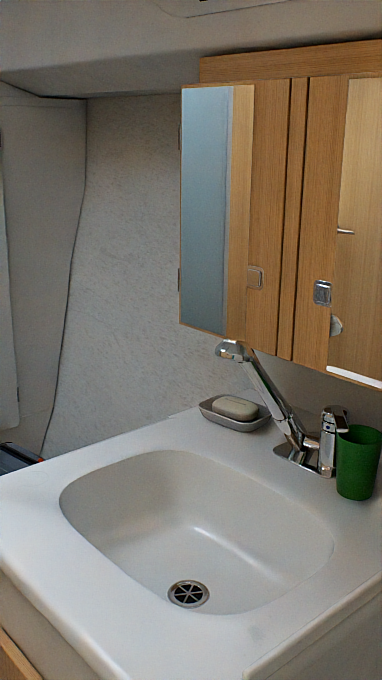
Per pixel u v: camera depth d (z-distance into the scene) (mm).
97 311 1697
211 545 1013
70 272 1779
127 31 1103
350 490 907
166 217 1514
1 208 1584
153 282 1531
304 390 1192
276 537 945
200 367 1427
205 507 1046
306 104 850
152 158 1538
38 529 837
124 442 1072
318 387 1166
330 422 965
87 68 1262
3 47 1402
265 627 676
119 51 1140
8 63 1416
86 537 982
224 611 882
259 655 640
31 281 1703
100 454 1032
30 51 1336
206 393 1414
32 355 1757
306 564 896
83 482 978
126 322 1611
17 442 1789
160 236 1525
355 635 727
